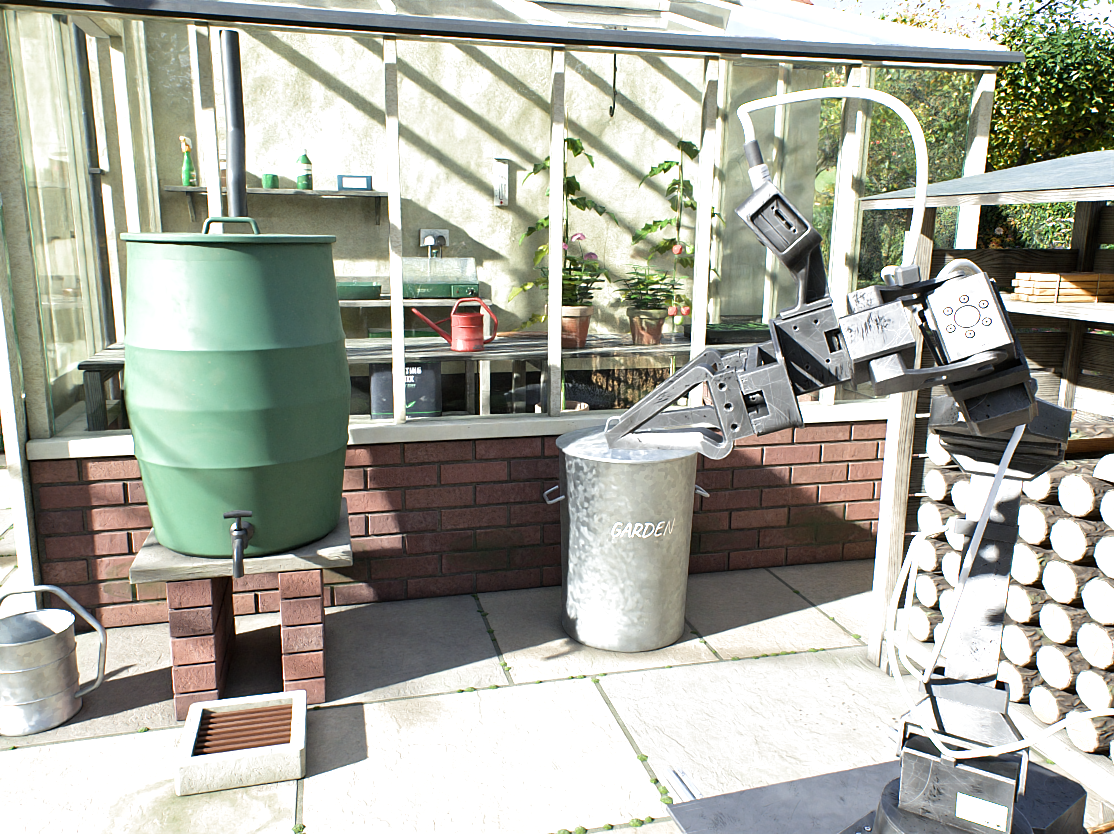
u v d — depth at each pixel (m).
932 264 2.289
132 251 2.041
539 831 1.792
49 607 2.618
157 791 1.913
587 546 2.507
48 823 1.816
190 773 1.886
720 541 3.123
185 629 2.135
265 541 2.135
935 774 0.796
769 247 0.508
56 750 2.062
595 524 2.477
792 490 3.154
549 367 2.893
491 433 2.825
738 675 2.422
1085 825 1.848
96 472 2.570
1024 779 0.765
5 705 2.101
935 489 2.303
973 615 0.803
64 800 1.886
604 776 1.971
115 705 2.249
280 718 2.079
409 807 1.862
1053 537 1.943
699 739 2.117
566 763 2.017
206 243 1.966
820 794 0.968
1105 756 1.918
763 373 0.470
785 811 0.939
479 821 1.820
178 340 1.994
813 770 2.005
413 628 2.682
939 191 2.059
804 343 0.521
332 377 2.176
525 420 2.856
